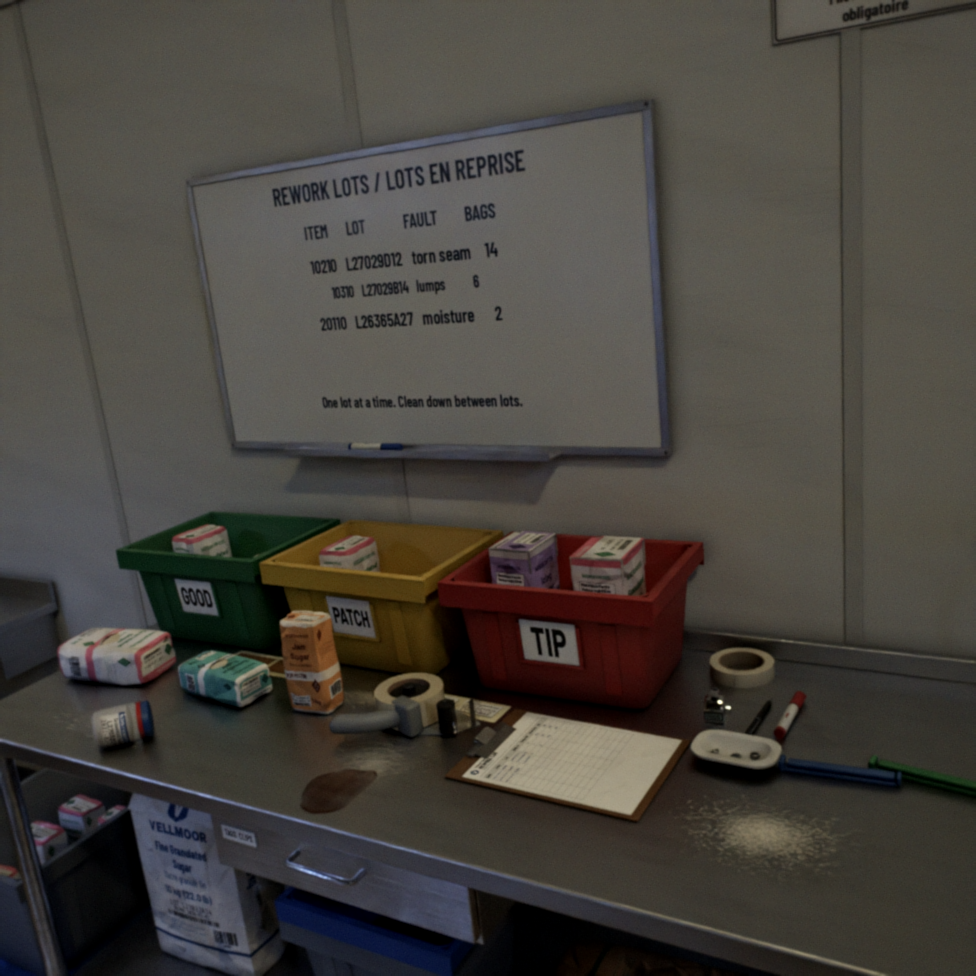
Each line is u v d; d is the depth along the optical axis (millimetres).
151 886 2061
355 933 1746
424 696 1638
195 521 2302
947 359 1507
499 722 1612
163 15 2071
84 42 2202
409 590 1739
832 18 1453
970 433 1520
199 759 1616
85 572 2747
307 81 1940
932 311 1499
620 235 1692
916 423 1555
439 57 1786
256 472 2308
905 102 1440
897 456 1583
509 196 1774
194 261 2221
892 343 1540
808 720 1537
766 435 1680
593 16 1629
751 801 1340
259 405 2220
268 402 2204
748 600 1780
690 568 1696
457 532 2001
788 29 1486
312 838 1406
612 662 1607
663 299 1692
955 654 1624
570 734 1560
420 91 1824
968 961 1022
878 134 1469
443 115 1814
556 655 1655
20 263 2520
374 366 2030
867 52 1446
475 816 1373
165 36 2084
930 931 1069
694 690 1674
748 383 1670
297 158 2003
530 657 1683
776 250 1588
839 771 1368
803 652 1727
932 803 1294
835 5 1447
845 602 1689
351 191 1939
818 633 1732
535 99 1718
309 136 1973
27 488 2772
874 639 1685
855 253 1528
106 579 2708
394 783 1481
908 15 1405
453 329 1910
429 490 2070
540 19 1675
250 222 2087
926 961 1028
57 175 2363
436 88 1806
